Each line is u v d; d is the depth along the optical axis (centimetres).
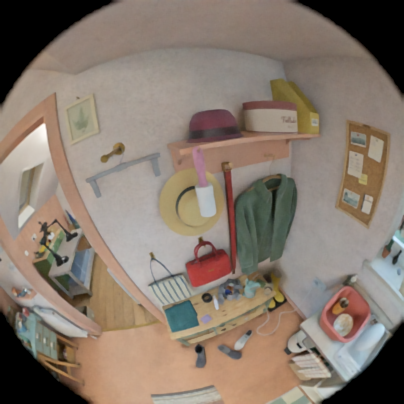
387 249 42.1
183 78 53.5
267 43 38.2
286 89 58.8
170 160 70.4
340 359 25.8
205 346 114.3
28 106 24.0
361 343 22.2
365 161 44.1
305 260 108.7
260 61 57.3
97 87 41.2
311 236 98.1
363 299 43.2
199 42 40.7
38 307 68.7
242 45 44.0
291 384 51.7
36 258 133.3
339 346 34.4
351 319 41.7
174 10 14.7
